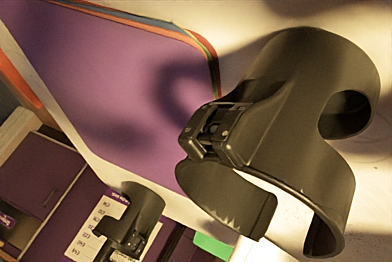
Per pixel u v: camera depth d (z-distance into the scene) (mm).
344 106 242
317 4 197
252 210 235
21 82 560
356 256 438
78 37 324
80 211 2380
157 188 601
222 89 300
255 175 156
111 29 291
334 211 162
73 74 389
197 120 168
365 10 186
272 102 170
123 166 563
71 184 2496
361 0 183
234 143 151
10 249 2306
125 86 355
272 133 167
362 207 342
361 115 233
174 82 309
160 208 624
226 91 300
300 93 179
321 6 197
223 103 171
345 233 403
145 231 598
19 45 396
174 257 2142
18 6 331
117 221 585
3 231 2383
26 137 2742
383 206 323
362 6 185
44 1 305
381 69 210
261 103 165
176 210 651
